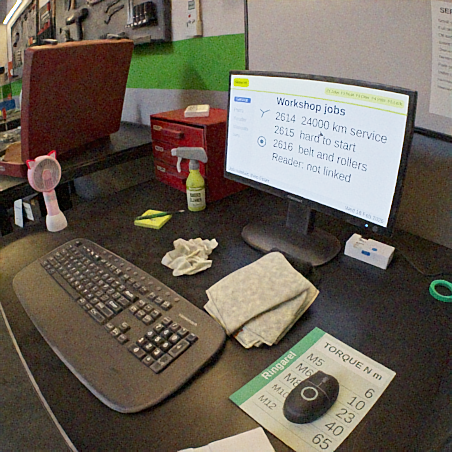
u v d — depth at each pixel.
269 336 0.497
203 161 0.877
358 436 0.337
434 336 0.473
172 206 0.967
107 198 1.036
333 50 0.788
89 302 0.573
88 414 0.375
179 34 1.189
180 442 0.348
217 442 0.322
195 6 1.044
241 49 1.017
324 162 0.657
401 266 0.666
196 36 1.132
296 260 0.632
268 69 0.962
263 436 0.328
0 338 1.345
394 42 0.658
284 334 0.515
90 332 0.507
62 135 1.006
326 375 0.401
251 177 0.816
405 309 0.546
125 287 0.599
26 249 0.762
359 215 0.626
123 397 0.397
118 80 1.130
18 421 0.941
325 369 0.445
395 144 0.534
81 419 0.365
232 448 0.314
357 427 0.350
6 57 3.774
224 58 1.083
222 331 0.505
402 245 0.742
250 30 0.945
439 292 0.574
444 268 0.644
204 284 0.647
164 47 1.279
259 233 0.784
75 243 0.738
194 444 0.346
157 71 1.369
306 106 0.651
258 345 0.499
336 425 0.356
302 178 0.707
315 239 0.748
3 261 0.709
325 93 0.611
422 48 0.612
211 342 0.486
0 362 1.205
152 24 1.241
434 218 0.765
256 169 0.798
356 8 0.685
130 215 0.922
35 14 2.331
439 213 0.750
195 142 0.921
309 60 0.852
